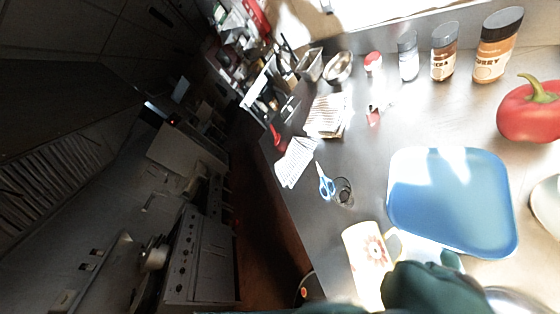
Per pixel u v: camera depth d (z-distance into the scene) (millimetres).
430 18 360
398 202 315
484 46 252
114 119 1932
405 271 129
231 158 4138
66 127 957
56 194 1325
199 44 6993
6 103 775
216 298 1335
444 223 249
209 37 7310
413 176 315
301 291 967
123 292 1314
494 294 176
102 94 1400
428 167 301
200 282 1319
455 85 328
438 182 279
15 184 1078
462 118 293
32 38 1221
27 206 1120
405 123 378
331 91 684
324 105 569
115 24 1972
